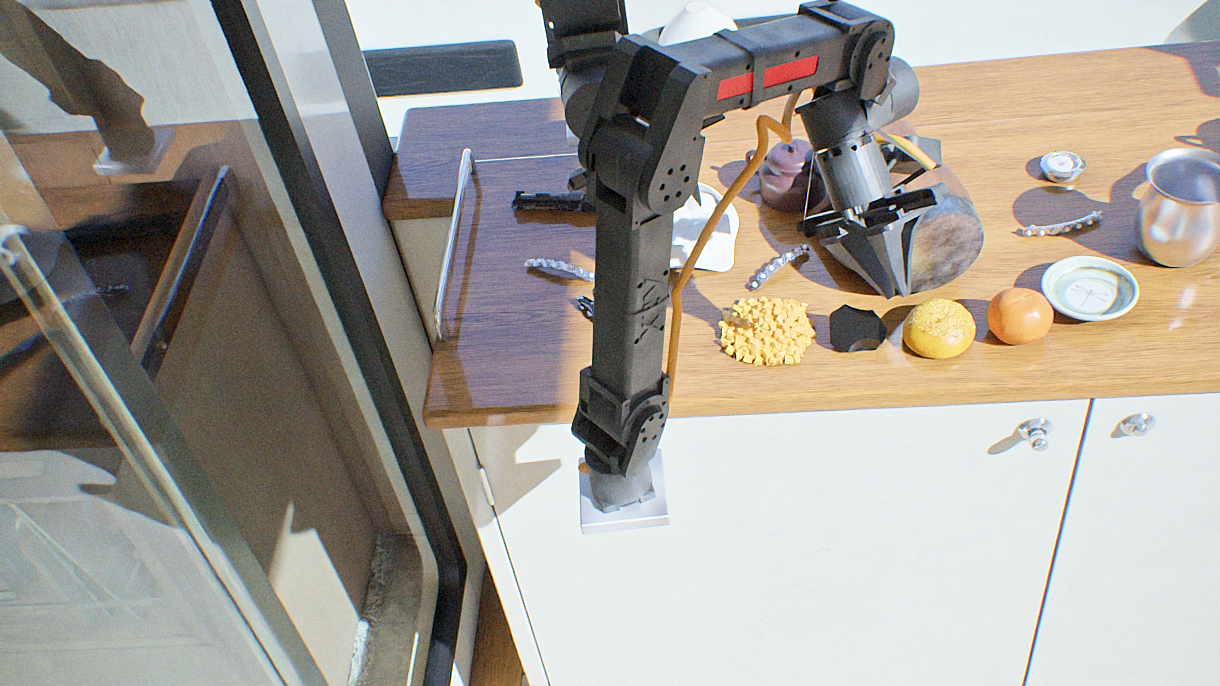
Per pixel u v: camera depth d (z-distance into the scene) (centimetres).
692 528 148.9
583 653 171.5
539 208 154.2
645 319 104.9
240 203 171.5
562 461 140.1
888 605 159.7
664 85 95.0
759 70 98.3
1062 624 161.3
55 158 166.9
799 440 135.9
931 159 117.2
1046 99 167.8
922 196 108.9
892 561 152.4
